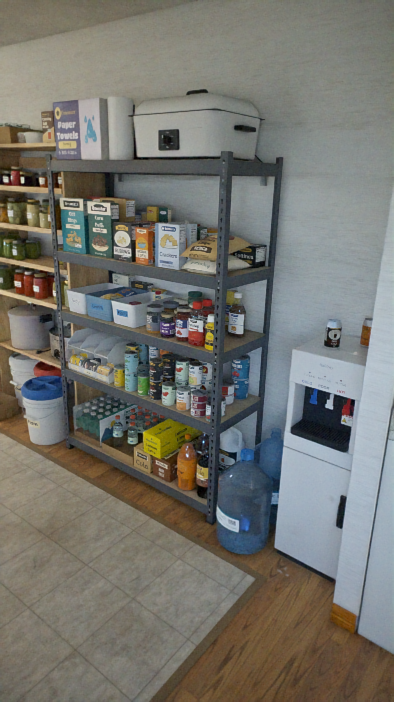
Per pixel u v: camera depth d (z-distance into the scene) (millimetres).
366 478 1800
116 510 2677
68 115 2559
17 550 2380
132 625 1998
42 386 3275
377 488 1776
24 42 3292
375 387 1696
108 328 2729
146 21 2661
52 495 2791
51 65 3187
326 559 2227
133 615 2042
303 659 1881
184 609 2076
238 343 2453
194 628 1991
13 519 2592
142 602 2104
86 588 2169
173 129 2169
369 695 1764
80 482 2916
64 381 3116
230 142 2153
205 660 1864
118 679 1788
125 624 2001
